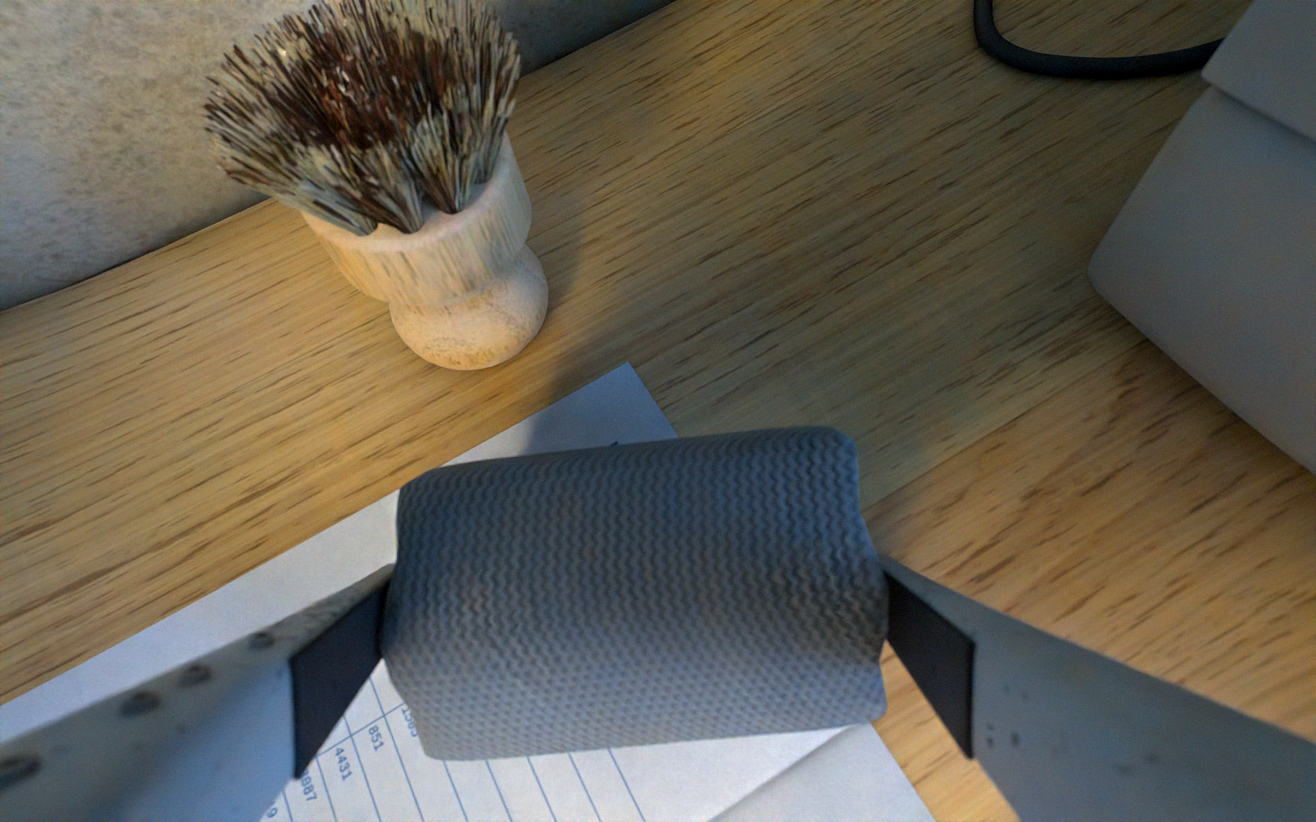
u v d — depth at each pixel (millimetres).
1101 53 247
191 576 203
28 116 218
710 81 261
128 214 247
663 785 170
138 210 247
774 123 250
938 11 263
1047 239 220
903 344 211
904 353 209
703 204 239
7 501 218
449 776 175
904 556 186
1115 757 79
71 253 248
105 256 254
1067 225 222
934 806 163
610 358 218
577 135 256
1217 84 149
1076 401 199
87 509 214
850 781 167
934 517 189
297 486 211
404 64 163
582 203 244
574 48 280
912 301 216
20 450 224
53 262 248
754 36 267
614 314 225
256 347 232
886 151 240
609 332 222
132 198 244
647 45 271
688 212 238
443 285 177
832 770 168
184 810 85
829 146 243
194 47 221
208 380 229
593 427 209
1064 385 201
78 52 212
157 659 194
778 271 225
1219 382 181
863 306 217
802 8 271
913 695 173
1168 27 248
